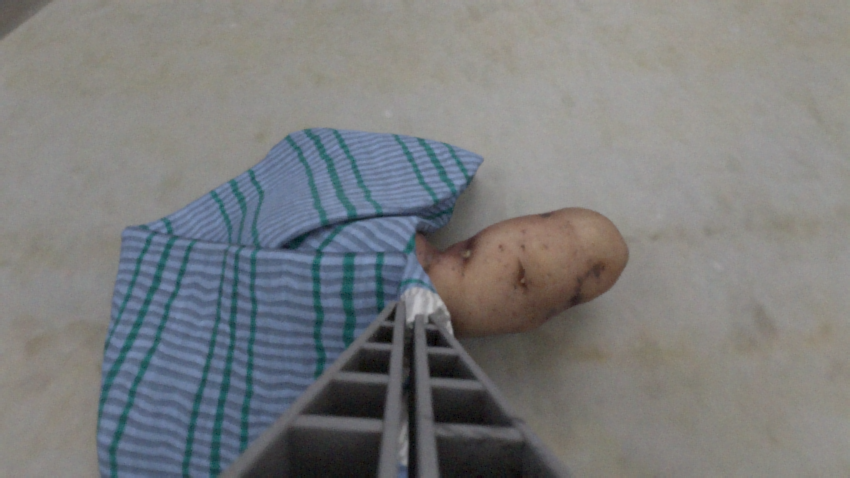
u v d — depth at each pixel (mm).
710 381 157
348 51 259
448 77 244
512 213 197
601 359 162
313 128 214
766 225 188
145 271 165
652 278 178
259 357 139
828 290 173
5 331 177
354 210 149
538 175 207
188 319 156
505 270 140
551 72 243
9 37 279
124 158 223
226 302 148
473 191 204
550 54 250
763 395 154
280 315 136
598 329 168
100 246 196
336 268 130
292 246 146
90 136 231
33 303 183
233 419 140
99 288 186
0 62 266
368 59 254
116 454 141
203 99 243
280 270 135
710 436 148
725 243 185
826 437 147
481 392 70
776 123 217
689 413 152
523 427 59
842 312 168
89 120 238
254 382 139
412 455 64
